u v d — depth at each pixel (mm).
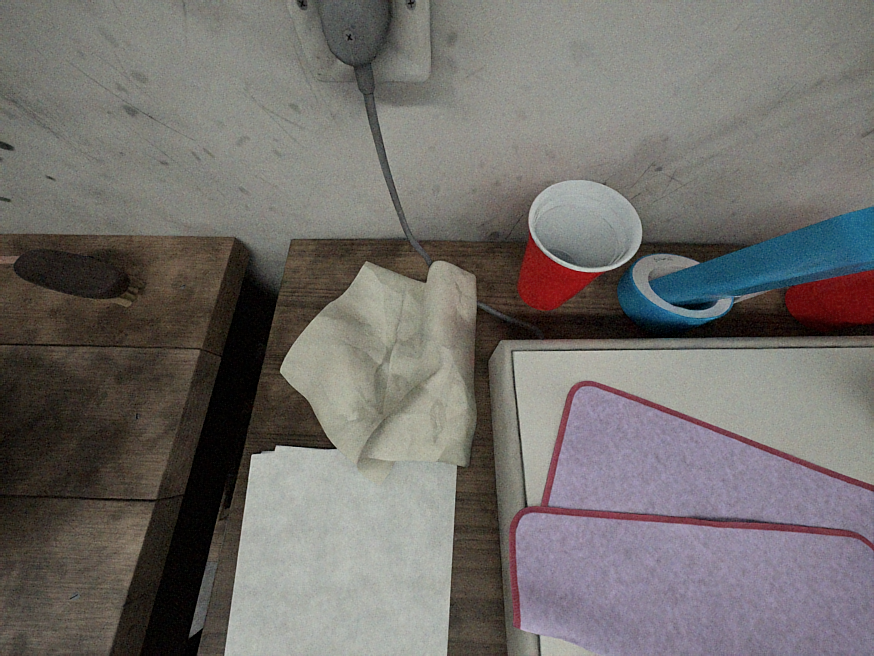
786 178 321
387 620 264
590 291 374
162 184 352
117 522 314
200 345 379
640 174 321
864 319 307
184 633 400
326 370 309
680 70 232
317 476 304
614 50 221
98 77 247
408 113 268
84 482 327
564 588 210
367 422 311
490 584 276
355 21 155
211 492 442
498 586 275
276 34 218
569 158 306
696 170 315
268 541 285
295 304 374
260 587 274
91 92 258
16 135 298
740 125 270
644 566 215
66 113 276
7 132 296
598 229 302
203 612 980
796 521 224
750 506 227
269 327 559
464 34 215
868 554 215
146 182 350
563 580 212
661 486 233
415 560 279
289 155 311
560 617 200
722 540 219
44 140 303
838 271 200
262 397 336
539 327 359
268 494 299
